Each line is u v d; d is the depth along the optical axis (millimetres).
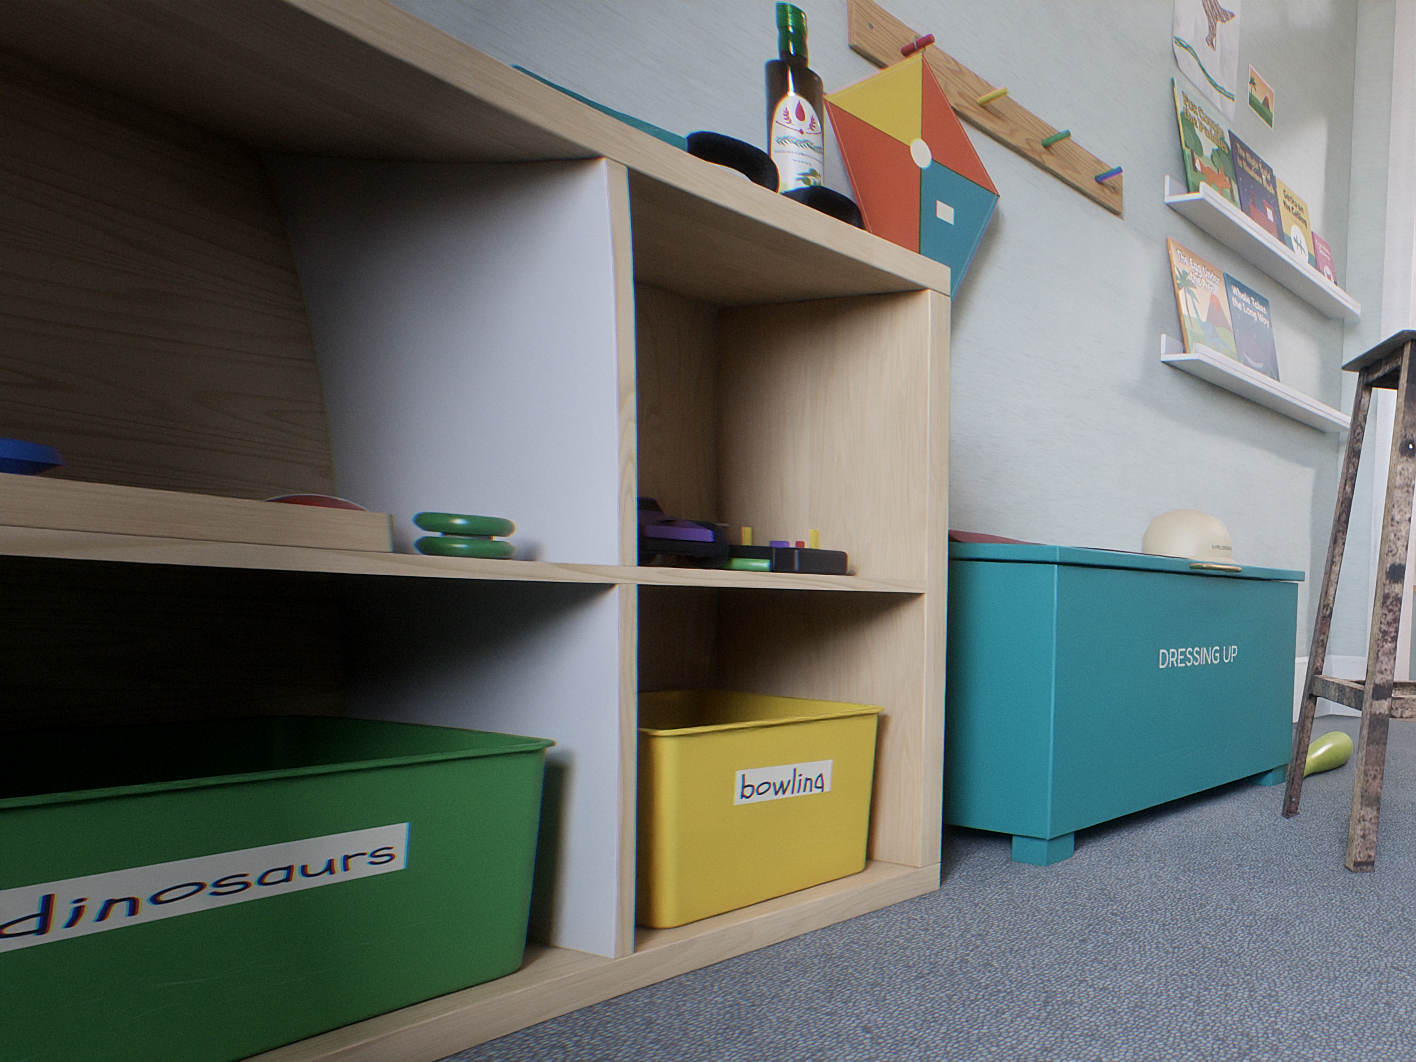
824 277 1195
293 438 1034
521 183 934
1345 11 3186
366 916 818
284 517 772
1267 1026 923
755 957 1043
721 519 1374
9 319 955
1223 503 2665
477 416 977
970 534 1667
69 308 969
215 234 1014
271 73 874
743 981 981
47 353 962
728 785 1052
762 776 1087
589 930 947
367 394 1027
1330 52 3104
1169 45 2322
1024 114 1882
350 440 1040
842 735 1180
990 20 1814
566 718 950
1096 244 2121
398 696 1037
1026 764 1410
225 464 1009
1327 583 1718
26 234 963
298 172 1024
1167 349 2360
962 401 1801
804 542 1252
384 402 1020
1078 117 2046
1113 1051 863
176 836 751
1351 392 3326
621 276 905
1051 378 2014
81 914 737
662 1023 887
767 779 1093
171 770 979
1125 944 1118
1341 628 3370
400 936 835
